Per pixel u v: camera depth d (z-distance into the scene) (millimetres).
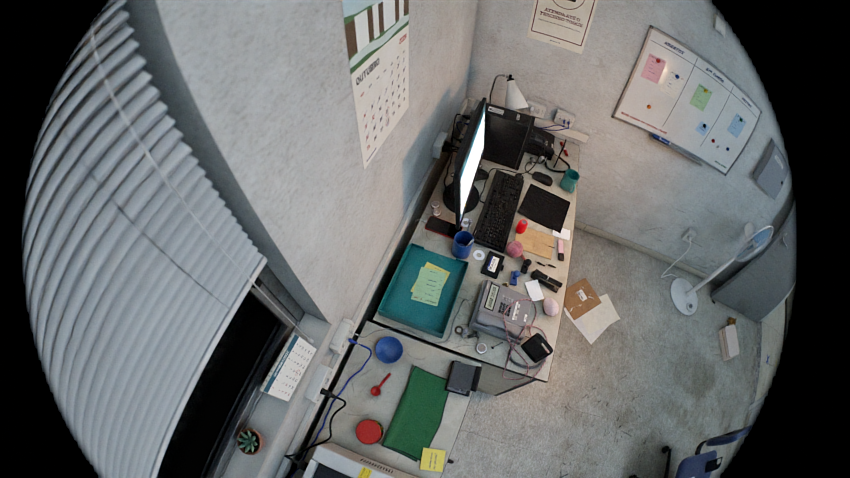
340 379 1076
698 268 2021
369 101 686
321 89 502
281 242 552
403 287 1263
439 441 965
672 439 1433
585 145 1744
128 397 300
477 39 1492
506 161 1588
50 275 175
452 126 1661
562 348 1840
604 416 1594
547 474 1442
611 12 1063
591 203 2079
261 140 414
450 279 1281
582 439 1533
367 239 1004
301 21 382
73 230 204
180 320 387
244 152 390
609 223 2145
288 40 378
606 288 2050
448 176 1579
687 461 992
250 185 425
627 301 1992
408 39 751
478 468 1488
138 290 314
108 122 215
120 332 286
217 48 277
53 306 180
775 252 1221
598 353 1810
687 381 1637
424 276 1287
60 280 194
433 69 1047
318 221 662
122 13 156
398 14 642
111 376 271
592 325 1910
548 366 1093
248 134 385
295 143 493
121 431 282
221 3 248
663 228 1927
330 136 589
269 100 397
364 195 860
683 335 1824
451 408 1025
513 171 1606
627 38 1126
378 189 949
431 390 1055
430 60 981
